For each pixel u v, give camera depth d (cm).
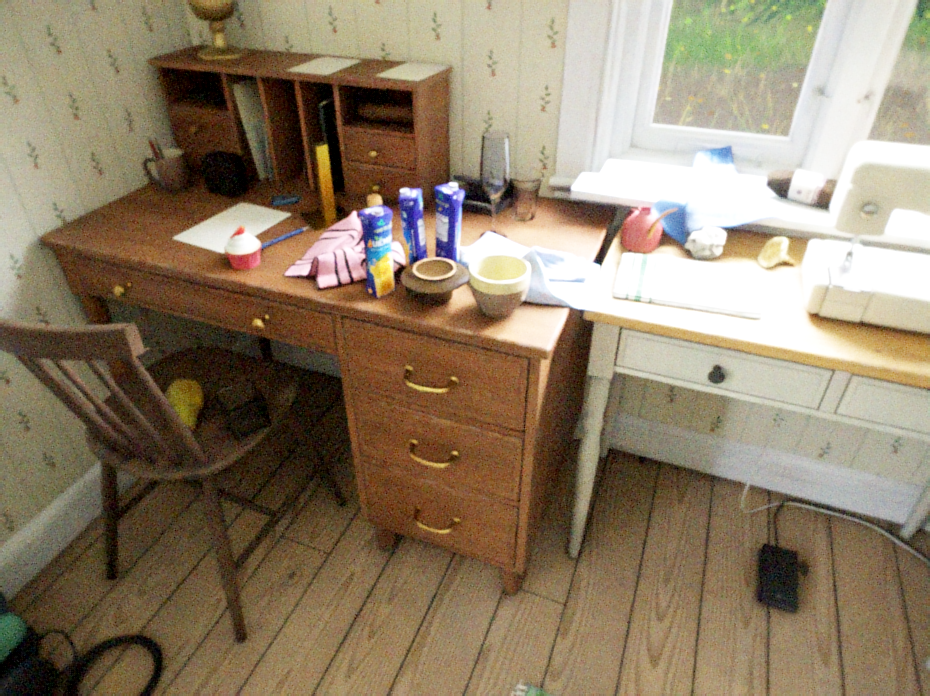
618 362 119.6
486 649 138.8
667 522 165.9
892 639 139.8
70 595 150.5
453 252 118.9
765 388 110.9
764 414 164.0
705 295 114.5
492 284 103.0
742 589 150.0
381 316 111.4
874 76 127.5
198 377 145.8
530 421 113.9
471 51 141.3
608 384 124.8
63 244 134.4
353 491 175.4
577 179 146.8
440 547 160.3
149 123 159.9
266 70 140.7
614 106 143.5
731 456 173.3
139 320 170.3
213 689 132.5
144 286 133.8
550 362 114.3
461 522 137.5
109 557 149.8
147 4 152.2
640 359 117.2
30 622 145.1
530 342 103.4
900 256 113.3
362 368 122.5
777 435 165.9
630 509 169.6
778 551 152.8
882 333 106.2
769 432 166.3
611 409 173.0
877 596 148.3
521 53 137.6
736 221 125.6
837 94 127.7
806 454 165.8
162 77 153.8
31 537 152.0
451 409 119.7
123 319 165.2
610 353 118.8
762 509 169.0
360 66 142.5
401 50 147.2
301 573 154.6
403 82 130.6
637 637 140.8
